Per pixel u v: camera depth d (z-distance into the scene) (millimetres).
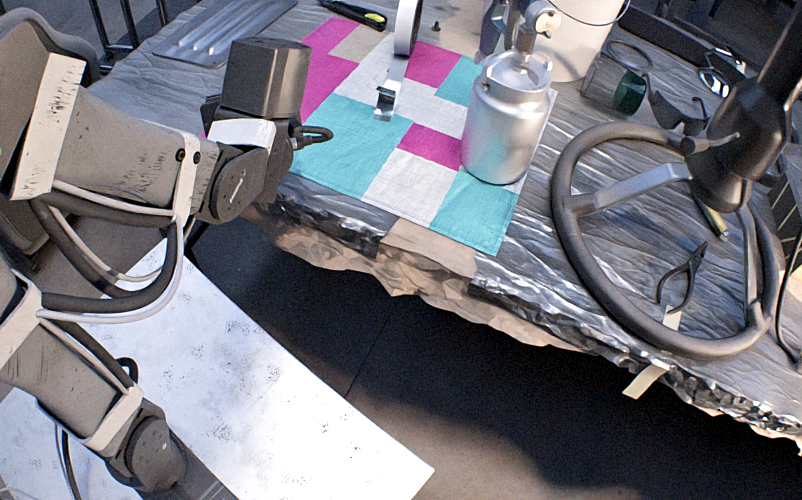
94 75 1070
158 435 330
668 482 1176
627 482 1180
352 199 607
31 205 163
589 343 548
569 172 628
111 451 277
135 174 232
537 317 556
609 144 706
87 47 962
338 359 1333
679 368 514
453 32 835
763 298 563
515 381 1333
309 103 695
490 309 579
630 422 1278
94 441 254
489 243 586
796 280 603
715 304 566
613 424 1274
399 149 656
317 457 440
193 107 684
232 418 452
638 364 534
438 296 601
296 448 443
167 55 752
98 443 259
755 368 517
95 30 2188
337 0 850
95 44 2105
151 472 331
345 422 461
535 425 1266
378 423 1246
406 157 649
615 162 686
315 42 784
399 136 669
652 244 609
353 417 464
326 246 619
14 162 148
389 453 448
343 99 704
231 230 1527
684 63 897
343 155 643
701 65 892
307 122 673
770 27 3248
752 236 501
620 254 595
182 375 469
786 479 1154
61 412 220
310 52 376
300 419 459
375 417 1254
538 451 1227
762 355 528
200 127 661
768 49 2891
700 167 500
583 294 560
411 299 1447
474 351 1374
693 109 800
